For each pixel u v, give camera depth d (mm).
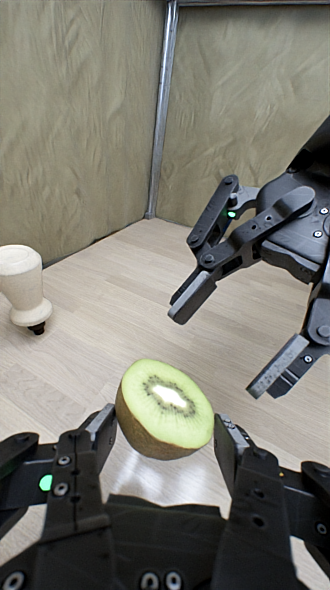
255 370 398
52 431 279
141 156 786
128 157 731
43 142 448
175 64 697
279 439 308
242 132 708
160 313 488
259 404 346
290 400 359
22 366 344
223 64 642
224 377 378
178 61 690
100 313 462
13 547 200
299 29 549
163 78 701
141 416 97
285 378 97
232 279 652
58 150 481
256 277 683
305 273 110
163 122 771
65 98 449
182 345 422
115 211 783
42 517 218
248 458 74
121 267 622
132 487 246
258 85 633
